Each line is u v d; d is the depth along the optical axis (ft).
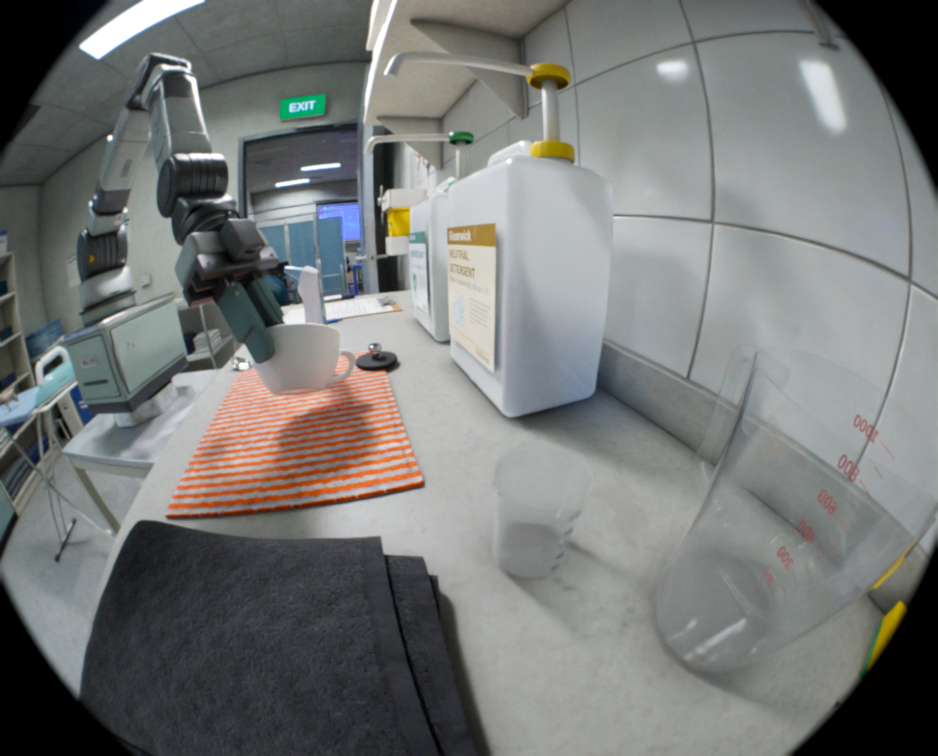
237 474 0.727
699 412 0.781
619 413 1.051
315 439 0.915
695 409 0.796
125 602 0.203
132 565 0.277
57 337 3.500
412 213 1.874
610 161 0.973
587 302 0.945
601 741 0.183
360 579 0.417
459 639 0.398
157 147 0.572
